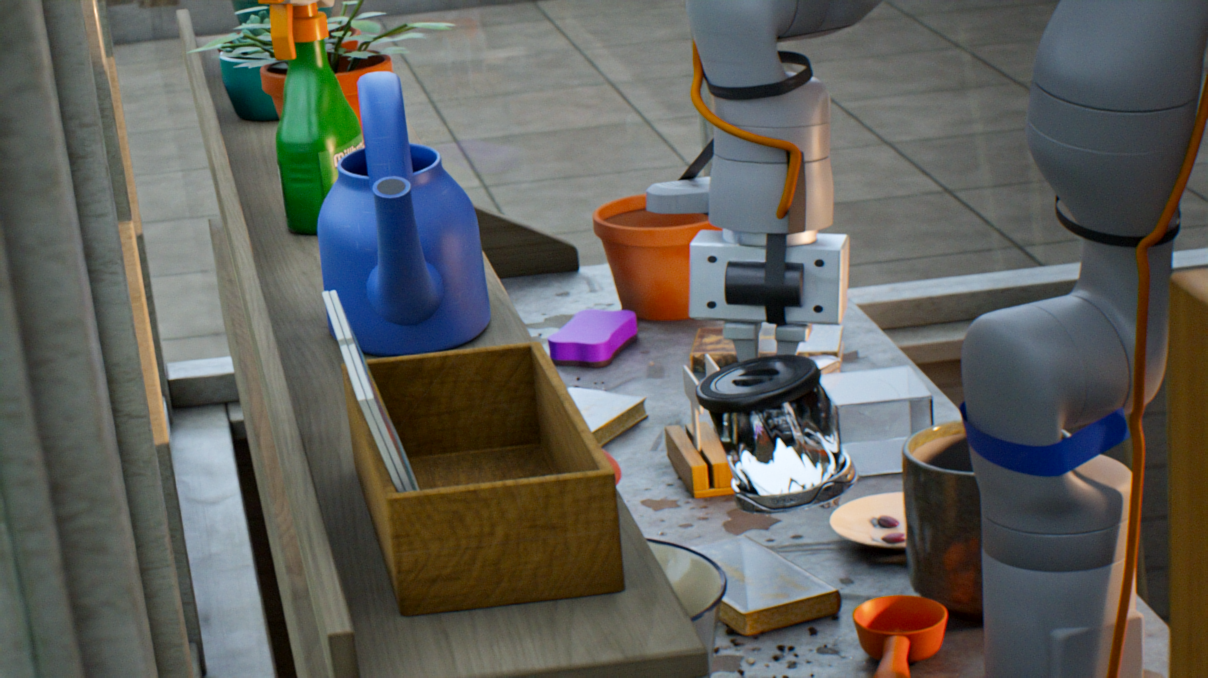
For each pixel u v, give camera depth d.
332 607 1.239
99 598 0.784
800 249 1.694
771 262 1.689
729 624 1.910
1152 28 1.464
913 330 2.891
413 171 1.748
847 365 2.421
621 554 1.288
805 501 1.686
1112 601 1.639
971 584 1.844
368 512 1.430
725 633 1.902
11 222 0.744
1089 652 1.645
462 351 1.467
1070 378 1.578
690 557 1.777
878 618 1.855
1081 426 2.926
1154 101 1.475
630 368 2.476
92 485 0.772
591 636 1.249
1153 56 1.465
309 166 1.937
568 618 1.272
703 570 1.763
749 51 1.648
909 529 1.877
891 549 1.990
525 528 1.279
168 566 1.488
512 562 1.285
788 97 1.660
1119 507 1.620
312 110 1.935
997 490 1.638
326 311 1.724
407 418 1.478
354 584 1.338
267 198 2.073
